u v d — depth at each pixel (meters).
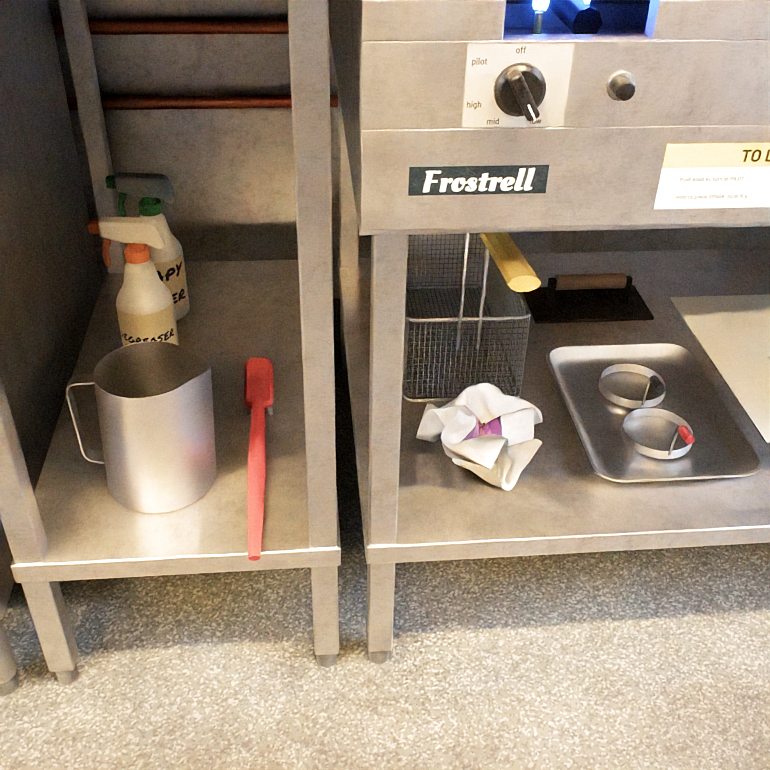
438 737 1.121
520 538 1.083
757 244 1.799
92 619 1.257
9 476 0.958
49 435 1.287
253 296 1.527
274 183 1.631
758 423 1.271
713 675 1.204
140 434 1.035
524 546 1.088
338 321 1.813
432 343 1.415
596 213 0.801
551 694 1.175
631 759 1.102
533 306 1.506
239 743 1.108
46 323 1.292
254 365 1.281
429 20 0.691
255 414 1.215
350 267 1.616
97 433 1.225
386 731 1.126
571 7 0.822
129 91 1.512
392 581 1.109
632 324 1.480
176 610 1.272
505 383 1.294
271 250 1.708
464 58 0.711
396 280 0.861
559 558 1.368
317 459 0.983
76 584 1.307
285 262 1.626
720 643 1.246
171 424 1.041
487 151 0.758
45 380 1.277
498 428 1.178
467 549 1.082
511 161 0.765
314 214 0.814
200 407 1.067
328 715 1.143
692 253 1.688
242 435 1.228
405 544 1.071
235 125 1.562
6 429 0.929
